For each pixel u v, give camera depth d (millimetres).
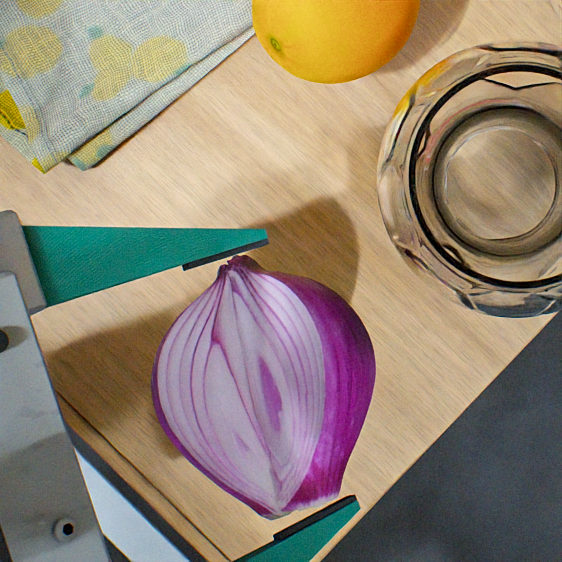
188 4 547
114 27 549
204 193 555
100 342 553
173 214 555
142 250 391
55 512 326
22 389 329
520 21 558
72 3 549
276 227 555
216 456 408
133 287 554
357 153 556
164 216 555
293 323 410
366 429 552
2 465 320
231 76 557
